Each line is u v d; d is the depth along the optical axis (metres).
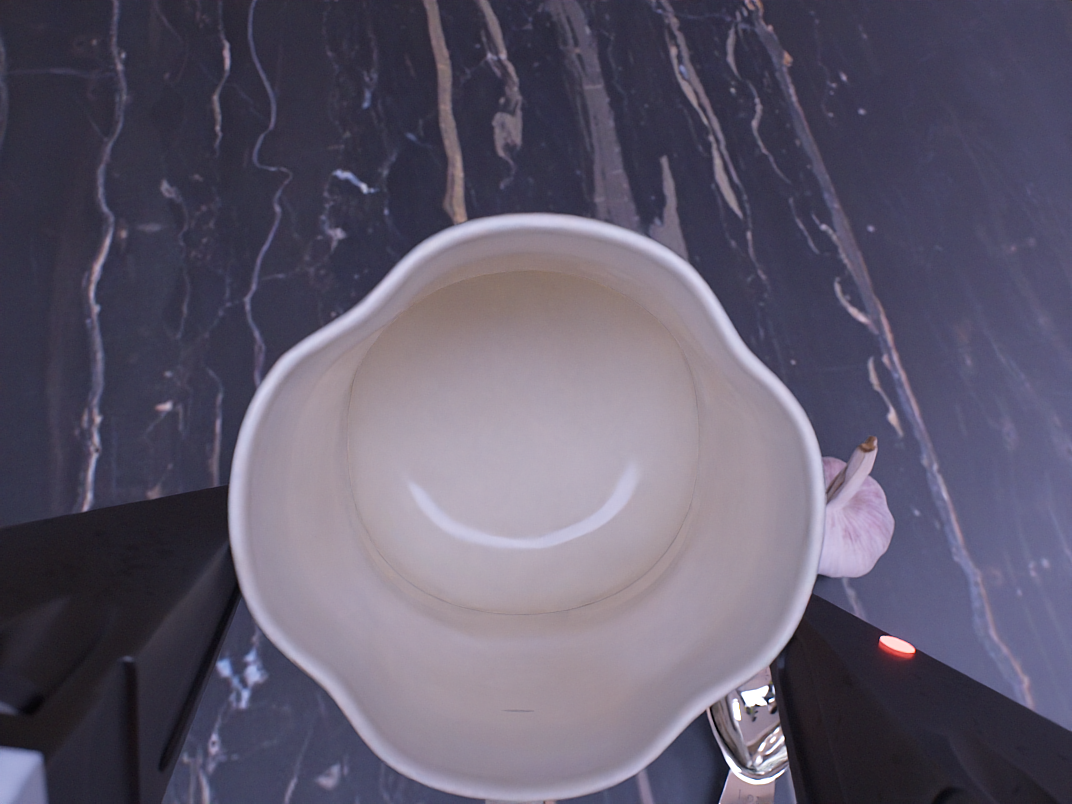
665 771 0.351
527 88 0.510
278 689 0.361
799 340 0.440
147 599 0.077
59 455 0.404
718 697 0.100
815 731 0.105
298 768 0.348
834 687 0.101
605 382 0.181
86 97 0.500
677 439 0.178
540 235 0.096
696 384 0.152
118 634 0.070
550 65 0.518
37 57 0.513
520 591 0.177
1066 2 0.554
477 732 0.108
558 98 0.507
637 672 0.117
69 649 0.070
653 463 0.181
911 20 0.543
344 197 0.472
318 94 0.504
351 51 0.520
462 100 0.505
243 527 0.094
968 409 0.425
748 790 0.336
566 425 0.182
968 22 0.543
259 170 0.479
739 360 0.097
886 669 0.101
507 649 0.137
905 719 0.088
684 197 0.478
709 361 0.111
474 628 0.146
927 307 0.450
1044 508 0.403
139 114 0.495
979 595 0.385
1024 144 0.500
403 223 0.466
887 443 0.416
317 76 0.510
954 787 0.078
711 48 0.528
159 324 0.435
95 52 0.515
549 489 0.183
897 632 0.377
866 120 0.505
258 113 0.497
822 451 0.413
